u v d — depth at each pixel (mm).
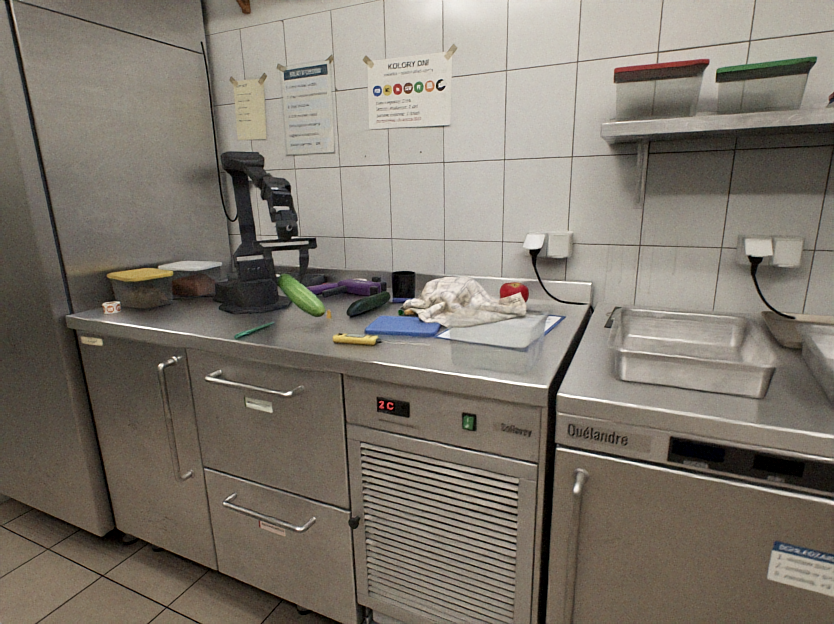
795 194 1205
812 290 1237
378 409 1039
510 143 1465
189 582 1571
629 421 782
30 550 1727
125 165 1575
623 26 1273
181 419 1343
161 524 1511
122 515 1597
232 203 1983
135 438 1459
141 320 1354
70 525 1854
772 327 1097
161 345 1303
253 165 1309
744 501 739
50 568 1642
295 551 1271
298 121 1755
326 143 1727
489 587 1034
